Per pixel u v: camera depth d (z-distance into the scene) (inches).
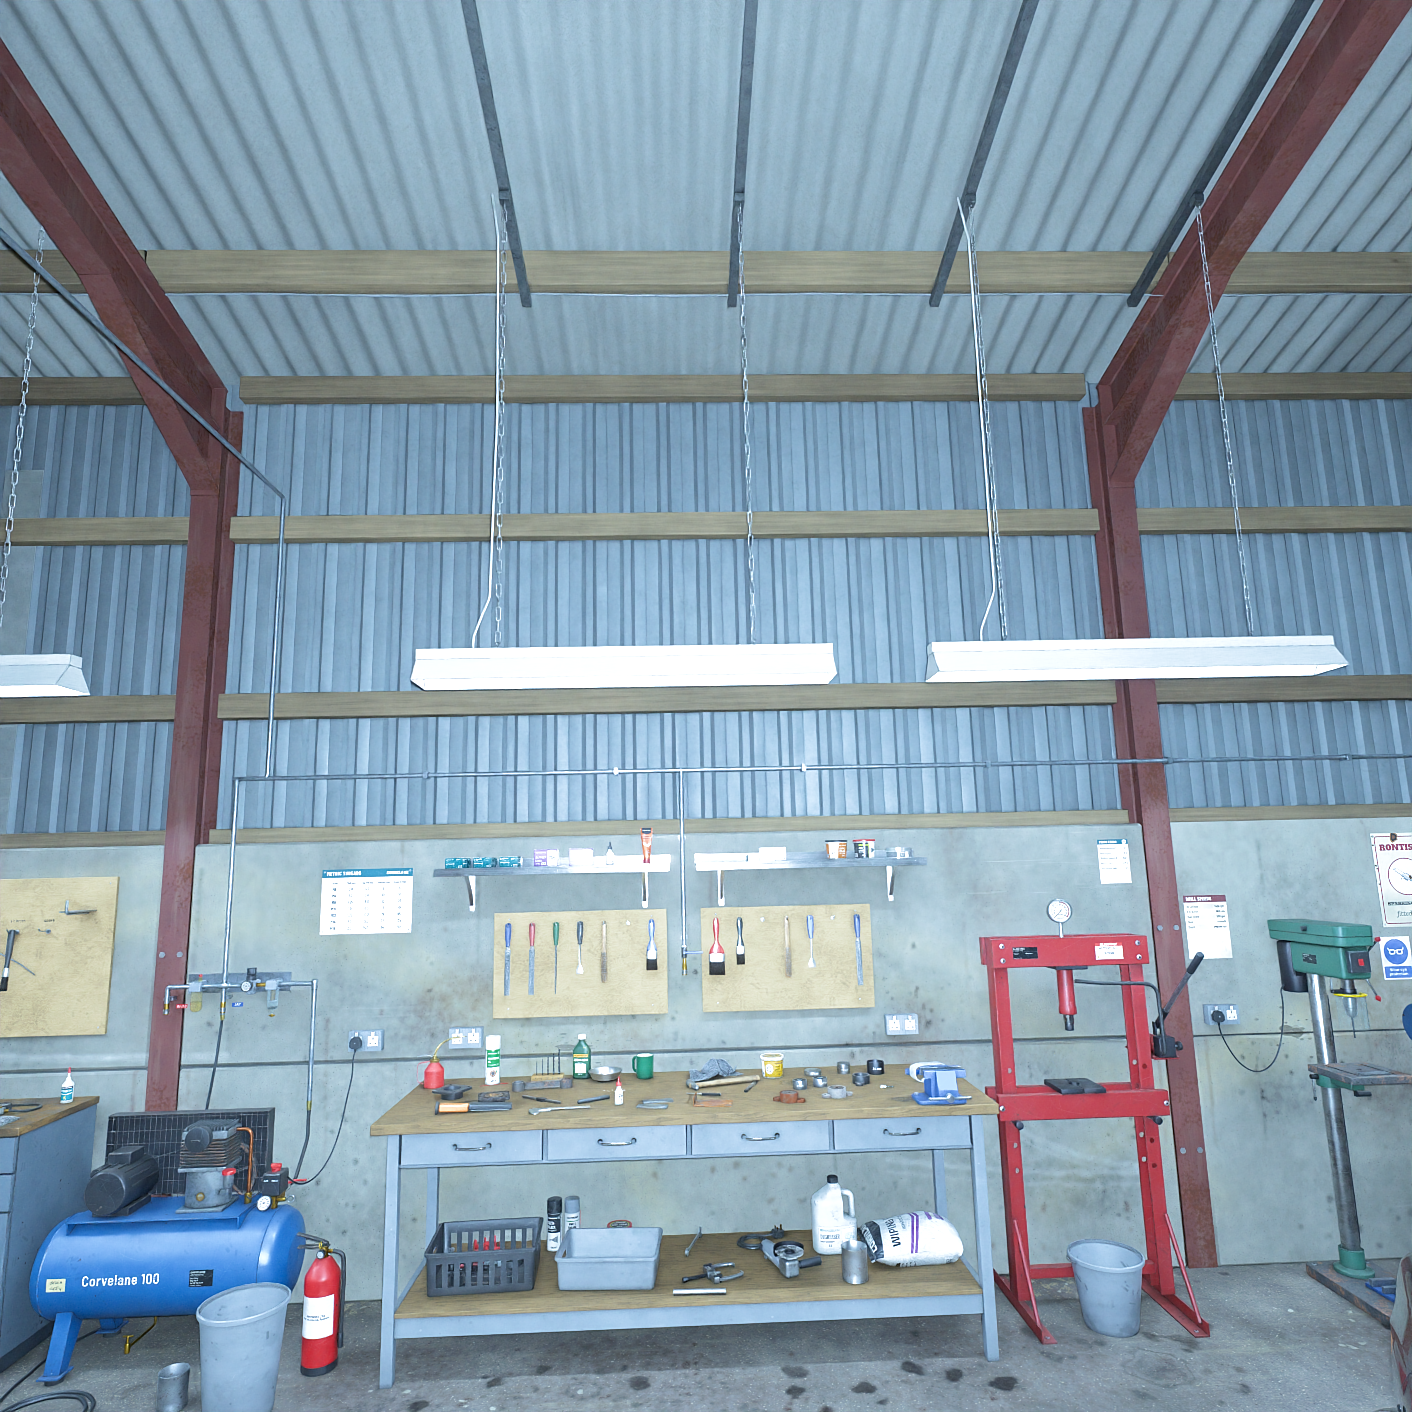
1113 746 184.94
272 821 176.76
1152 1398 123.11
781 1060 157.34
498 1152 135.42
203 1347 122.18
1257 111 144.65
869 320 183.70
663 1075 160.59
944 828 173.29
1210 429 197.90
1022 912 170.82
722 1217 160.09
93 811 175.99
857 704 181.48
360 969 165.01
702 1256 148.34
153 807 176.34
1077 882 172.12
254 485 187.98
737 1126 137.18
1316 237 168.68
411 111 141.91
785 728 184.20
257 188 153.16
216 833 172.97
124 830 175.43
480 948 166.35
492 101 130.71
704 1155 136.85
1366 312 183.84
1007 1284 156.44
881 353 191.18
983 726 184.97
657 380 191.74
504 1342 141.69
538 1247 145.32
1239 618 190.48
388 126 142.58
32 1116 146.00
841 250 166.09
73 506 185.90
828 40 133.76
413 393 189.36
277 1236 140.12
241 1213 141.10
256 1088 161.02
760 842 171.34
